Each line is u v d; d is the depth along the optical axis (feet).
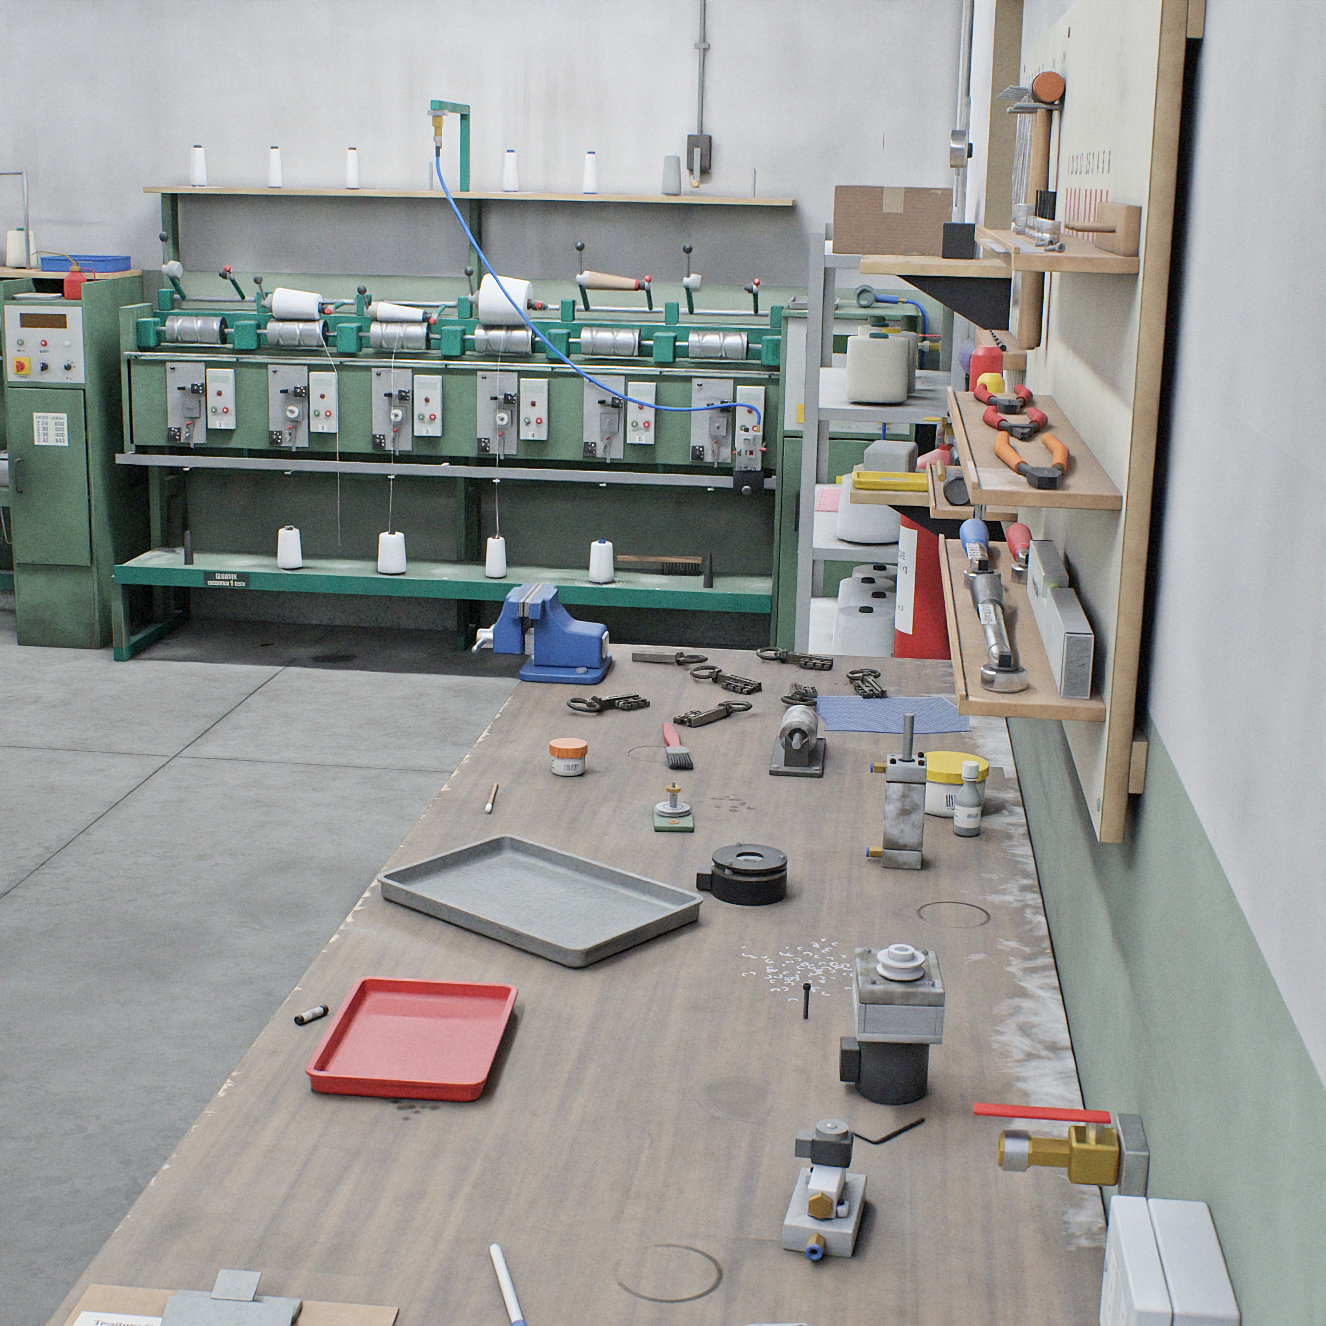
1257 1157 3.232
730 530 23.422
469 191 22.067
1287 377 3.312
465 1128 5.399
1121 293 4.900
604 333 21.524
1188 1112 3.920
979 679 5.057
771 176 22.406
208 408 21.921
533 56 22.400
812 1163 4.924
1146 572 4.946
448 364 21.625
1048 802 7.280
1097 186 5.585
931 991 5.416
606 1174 5.168
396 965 6.495
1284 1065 3.070
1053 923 6.858
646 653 10.562
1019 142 8.734
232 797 17.597
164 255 22.064
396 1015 6.080
